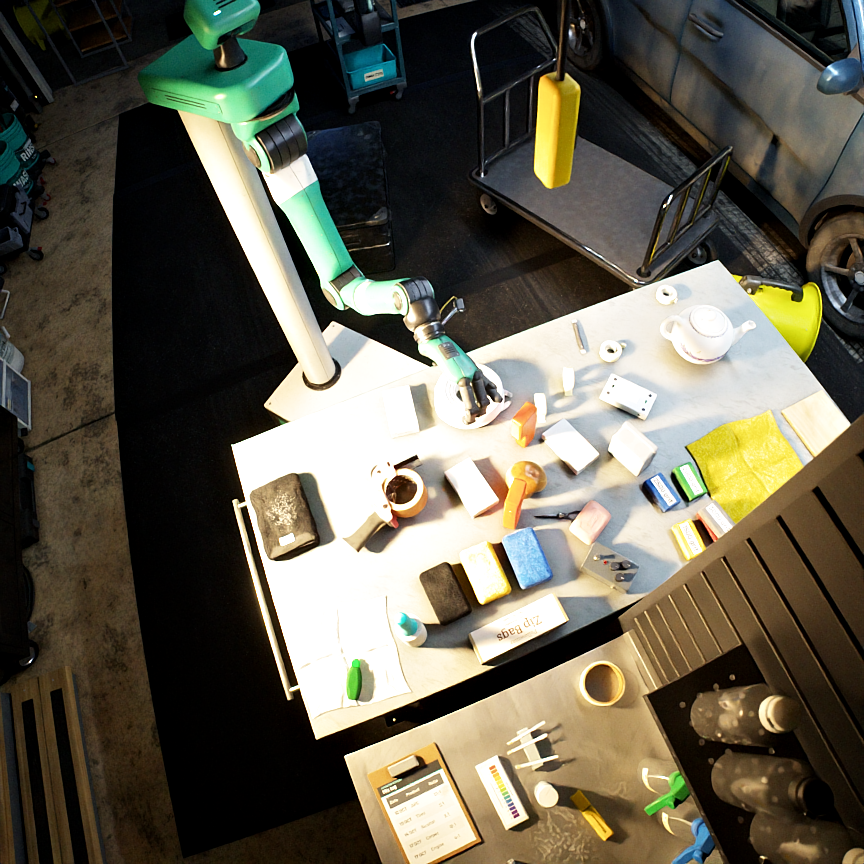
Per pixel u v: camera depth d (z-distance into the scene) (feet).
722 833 1.902
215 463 8.013
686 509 4.196
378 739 6.200
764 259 8.860
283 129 3.722
